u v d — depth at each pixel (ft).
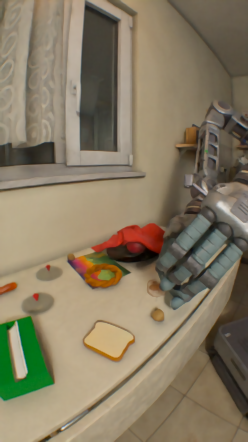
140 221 3.781
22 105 1.182
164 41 3.240
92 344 1.164
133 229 2.859
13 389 0.704
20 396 0.734
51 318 1.434
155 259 2.536
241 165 6.823
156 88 3.363
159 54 3.218
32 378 0.768
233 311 4.313
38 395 0.768
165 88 3.565
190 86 4.295
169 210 4.520
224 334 2.716
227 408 1.977
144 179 3.622
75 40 2.059
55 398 0.770
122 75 2.818
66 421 0.661
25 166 2.154
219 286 1.992
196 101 4.642
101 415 0.749
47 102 1.374
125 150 3.247
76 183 2.578
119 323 1.430
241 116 2.215
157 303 1.673
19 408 0.659
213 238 0.921
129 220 3.535
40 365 0.853
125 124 3.119
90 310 1.573
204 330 2.010
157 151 3.754
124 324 1.420
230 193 0.990
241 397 1.883
